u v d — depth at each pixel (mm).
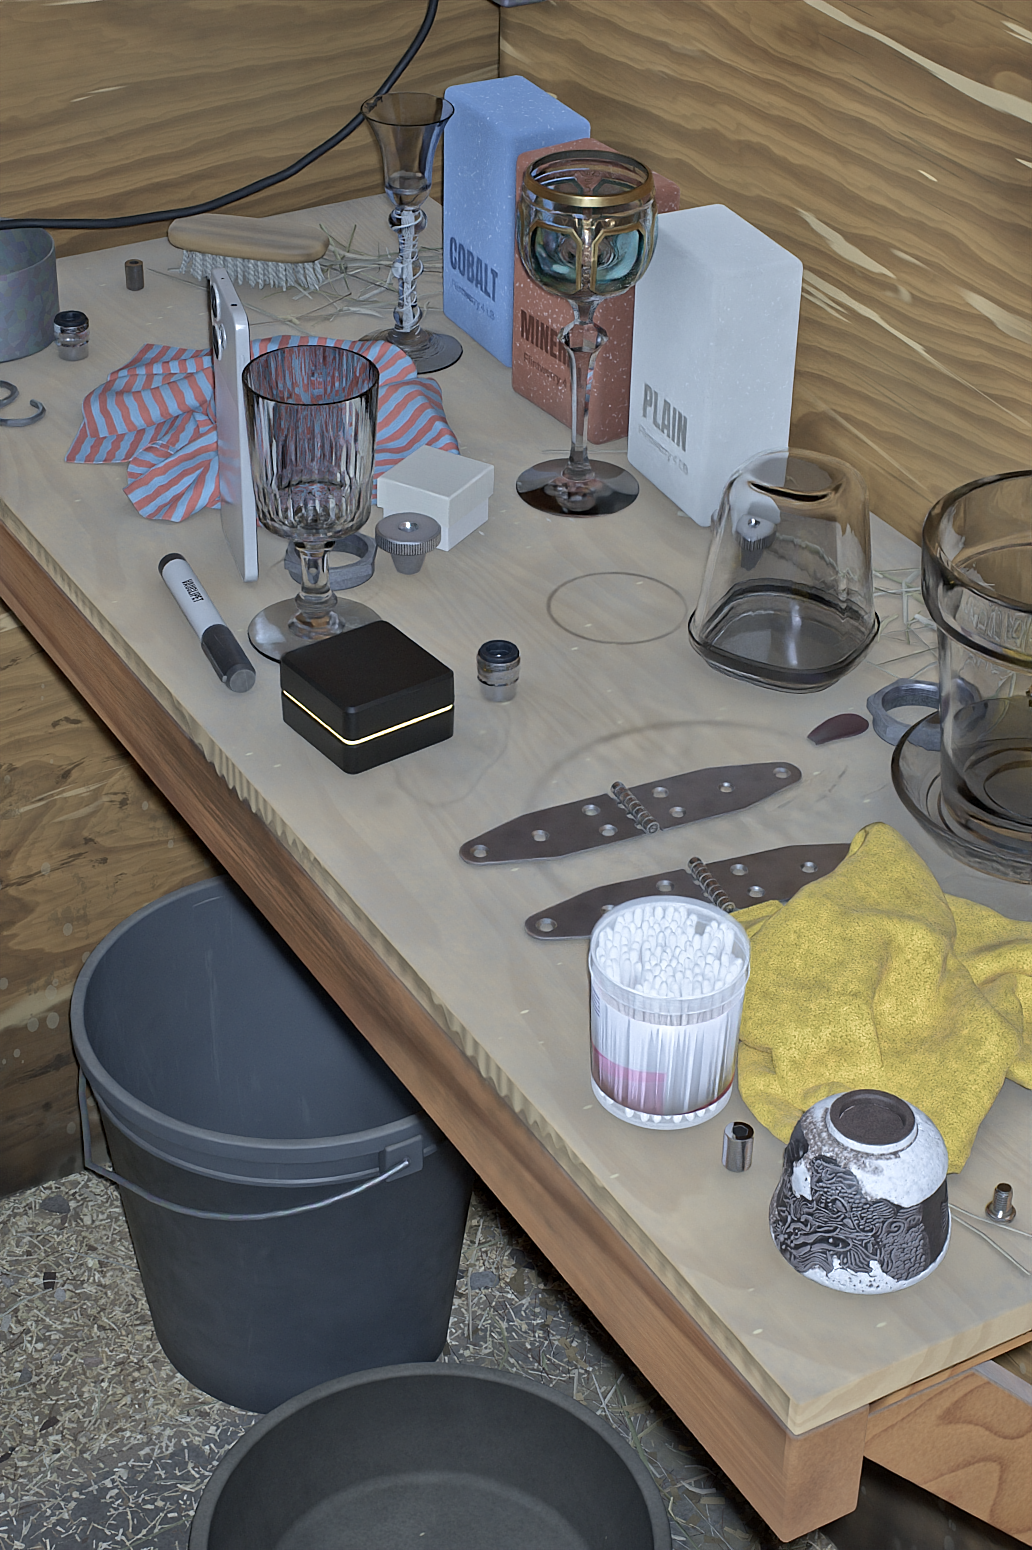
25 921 2254
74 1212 2385
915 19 1512
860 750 1455
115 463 1707
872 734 1468
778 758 1447
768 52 1642
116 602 1567
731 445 1625
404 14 2012
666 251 1604
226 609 1563
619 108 1806
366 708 1404
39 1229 2367
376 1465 2128
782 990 1228
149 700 1528
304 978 2300
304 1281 2082
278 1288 2087
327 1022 2318
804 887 1275
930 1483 1231
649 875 1358
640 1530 2024
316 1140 1979
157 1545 2087
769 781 1422
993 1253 1142
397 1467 2133
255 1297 2098
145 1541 2090
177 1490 2132
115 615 1555
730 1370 1115
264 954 2284
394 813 1398
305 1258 2064
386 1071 2294
